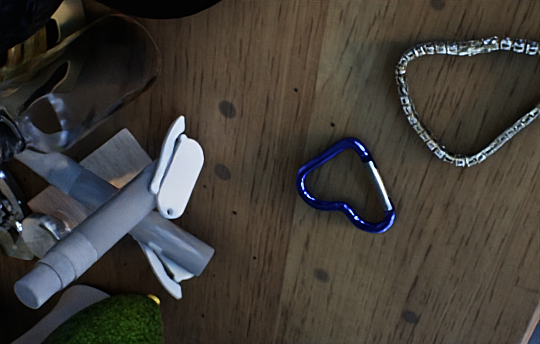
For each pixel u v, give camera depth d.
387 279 0.368
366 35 0.303
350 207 0.351
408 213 0.340
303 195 0.359
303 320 0.416
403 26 0.293
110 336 0.403
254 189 0.381
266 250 0.401
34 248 0.424
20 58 0.380
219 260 0.425
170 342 0.495
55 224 0.412
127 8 0.342
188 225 0.422
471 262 0.337
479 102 0.294
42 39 0.380
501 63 0.281
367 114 0.323
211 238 0.418
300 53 0.324
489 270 0.334
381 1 0.292
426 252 0.347
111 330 0.407
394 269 0.362
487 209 0.318
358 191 0.348
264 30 0.327
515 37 0.273
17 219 0.496
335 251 0.375
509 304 0.338
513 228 0.316
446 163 0.316
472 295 0.346
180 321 0.476
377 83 0.312
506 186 0.307
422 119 0.311
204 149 0.384
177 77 0.367
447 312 0.359
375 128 0.325
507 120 0.292
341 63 0.316
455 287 0.349
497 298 0.340
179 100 0.375
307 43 0.319
